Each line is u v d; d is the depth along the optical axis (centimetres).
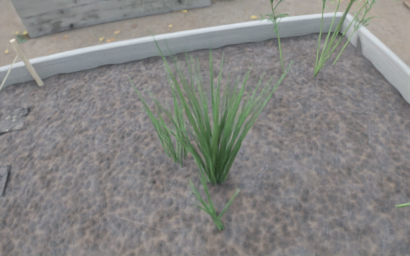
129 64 62.1
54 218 37.4
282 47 64.2
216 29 61.5
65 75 60.6
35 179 41.7
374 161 41.5
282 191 39.3
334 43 65.0
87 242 35.0
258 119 48.8
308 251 33.3
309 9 152.7
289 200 38.1
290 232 35.1
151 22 148.2
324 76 56.3
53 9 136.9
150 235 35.7
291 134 46.2
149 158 43.9
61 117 51.4
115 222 36.9
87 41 138.5
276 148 44.4
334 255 32.5
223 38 63.7
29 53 135.2
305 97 52.1
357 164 41.5
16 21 165.9
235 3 160.3
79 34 144.5
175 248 34.6
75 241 35.2
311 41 65.6
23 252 33.9
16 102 55.1
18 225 36.4
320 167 41.6
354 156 42.4
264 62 60.4
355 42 63.4
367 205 36.9
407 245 32.5
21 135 48.8
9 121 51.2
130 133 47.8
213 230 35.6
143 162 43.4
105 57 60.6
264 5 157.1
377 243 33.0
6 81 58.5
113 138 47.0
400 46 125.7
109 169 42.8
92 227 36.4
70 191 40.4
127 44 59.3
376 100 50.9
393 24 141.0
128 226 36.7
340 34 67.9
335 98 51.7
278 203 38.0
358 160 41.9
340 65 59.1
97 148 46.0
